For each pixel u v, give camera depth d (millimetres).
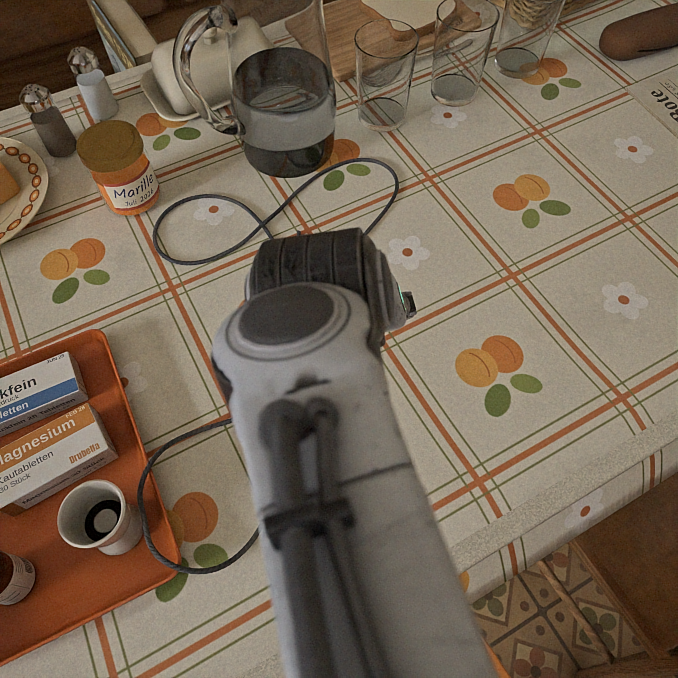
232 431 519
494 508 480
